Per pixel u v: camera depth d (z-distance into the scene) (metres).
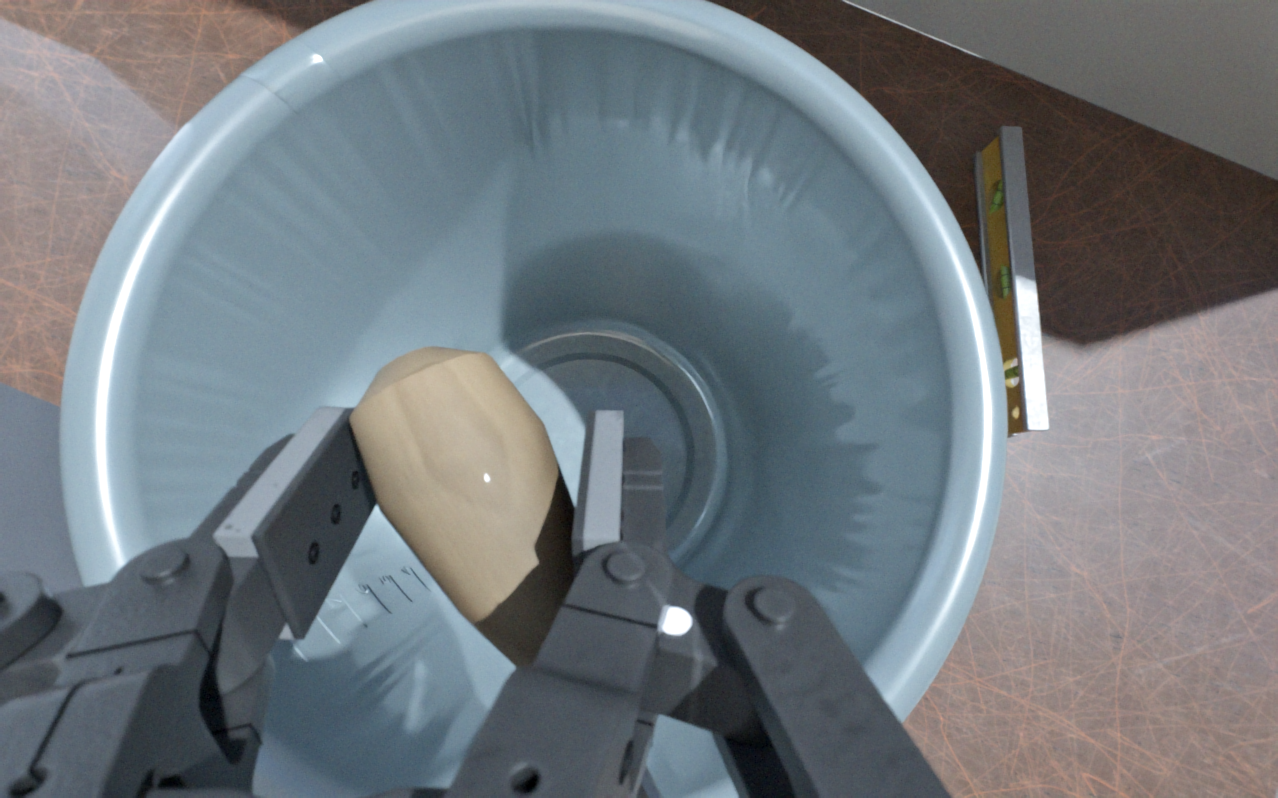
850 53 0.514
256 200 0.213
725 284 0.338
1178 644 0.462
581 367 0.459
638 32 0.212
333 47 0.199
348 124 0.220
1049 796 0.442
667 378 0.465
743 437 0.420
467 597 0.104
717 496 0.451
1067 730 0.449
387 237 0.280
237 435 0.231
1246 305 0.504
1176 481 0.480
